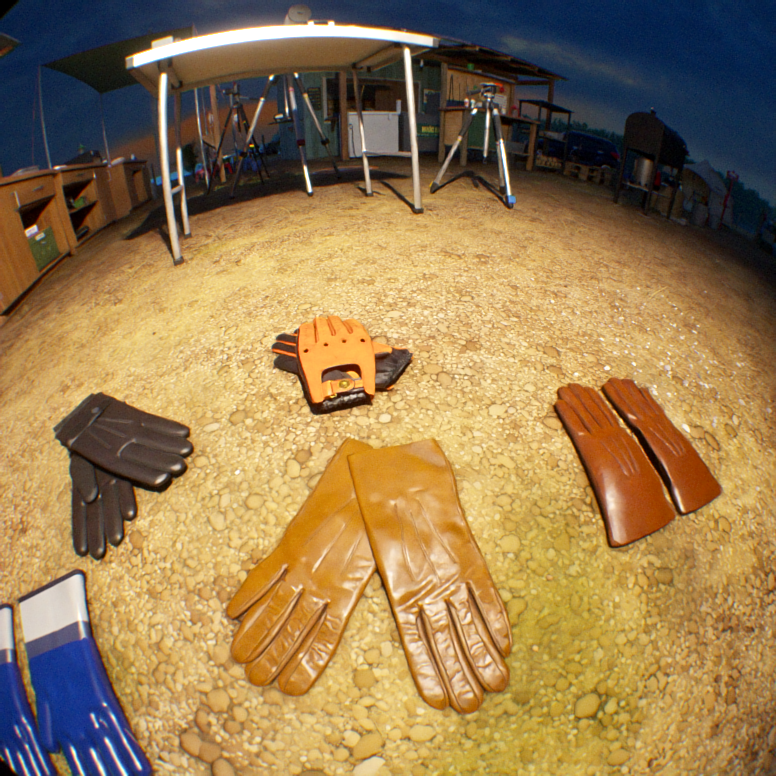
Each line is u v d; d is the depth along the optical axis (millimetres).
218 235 1079
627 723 127
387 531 271
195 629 198
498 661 190
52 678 87
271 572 243
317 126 1760
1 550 170
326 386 392
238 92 1929
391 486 309
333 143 5876
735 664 125
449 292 644
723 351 541
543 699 164
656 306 673
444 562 256
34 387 426
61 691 83
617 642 190
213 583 235
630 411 382
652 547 254
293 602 224
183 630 194
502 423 390
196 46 408
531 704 163
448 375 454
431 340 516
